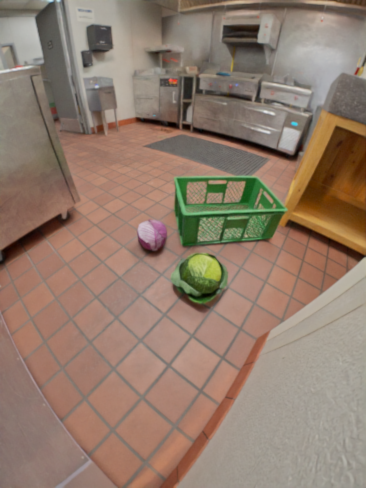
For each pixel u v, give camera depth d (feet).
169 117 9.386
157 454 1.382
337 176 4.122
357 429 0.351
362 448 0.291
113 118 9.789
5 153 2.131
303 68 6.041
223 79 6.707
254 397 1.208
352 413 0.410
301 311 1.471
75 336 2.221
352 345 0.635
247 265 3.174
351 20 3.739
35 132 2.330
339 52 4.779
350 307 0.803
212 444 1.168
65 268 2.988
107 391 1.800
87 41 6.143
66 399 1.678
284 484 0.401
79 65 6.629
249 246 3.496
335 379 0.601
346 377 0.550
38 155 2.558
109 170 5.680
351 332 0.693
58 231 3.630
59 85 7.814
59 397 1.680
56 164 2.894
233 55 7.257
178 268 2.731
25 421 1.076
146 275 2.975
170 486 1.025
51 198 3.138
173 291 2.791
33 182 2.712
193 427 1.583
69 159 6.525
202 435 1.444
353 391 0.471
